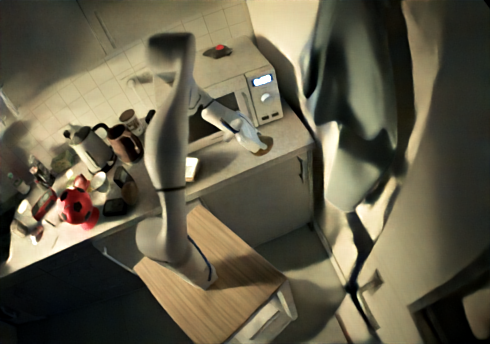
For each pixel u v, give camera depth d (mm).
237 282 828
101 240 1159
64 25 697
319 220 1674
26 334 1831
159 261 644
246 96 996
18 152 1281
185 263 687
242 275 837
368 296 741
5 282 1234
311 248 1776
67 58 797
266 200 1372
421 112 427
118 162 1309
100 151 1230
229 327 754
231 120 917
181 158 582
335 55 441
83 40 774
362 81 450
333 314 1502
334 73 473
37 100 859
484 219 208
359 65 430
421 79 384
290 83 1144
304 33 767
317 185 1419
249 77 982
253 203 1356
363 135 548
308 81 595
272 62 1248
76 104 1245
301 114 1194
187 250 701
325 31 482
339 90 510
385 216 758
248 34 1273
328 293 1584
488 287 322
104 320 1806
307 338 1462
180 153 577
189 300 829
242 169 1096
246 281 823
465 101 187
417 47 351
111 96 1296
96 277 1465
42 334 1812
